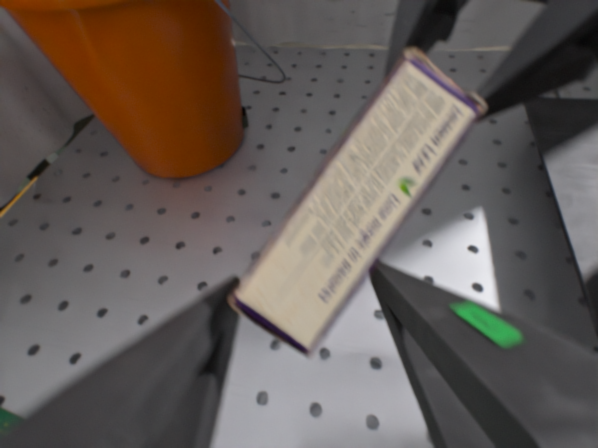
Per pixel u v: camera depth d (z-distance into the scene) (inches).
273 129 22.25
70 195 19.83
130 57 13.42
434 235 16.31
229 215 18.03
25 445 2.00
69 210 19.10
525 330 2.40
